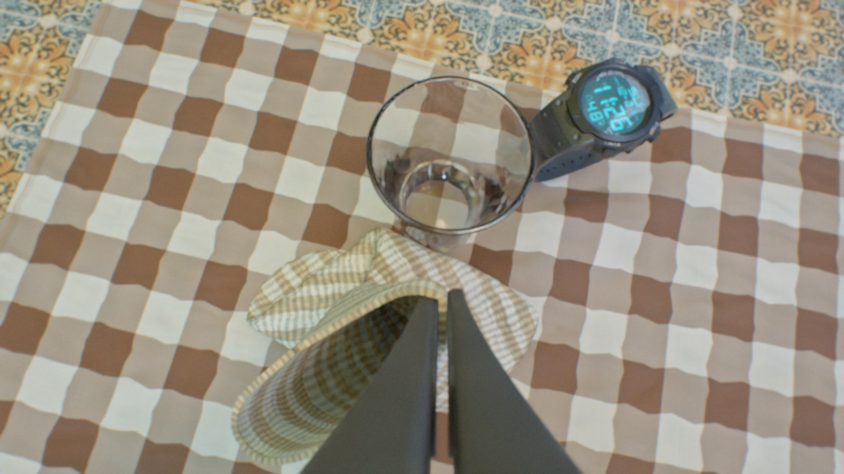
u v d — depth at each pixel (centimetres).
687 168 36.9
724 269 35.8
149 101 37.3
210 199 35.7
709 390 33.9
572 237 34.9
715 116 38.5
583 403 33.4
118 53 38.1
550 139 30.5
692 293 35.4
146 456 31.8
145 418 32.3
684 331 34.7
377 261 32.2
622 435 33.0
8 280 33.9
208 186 35.9
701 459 32.9
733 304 35.3
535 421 9.8
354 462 8.7
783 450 33.2
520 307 32.7
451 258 32.9
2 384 32.4
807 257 36.3
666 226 35.9
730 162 37.8
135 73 37.7
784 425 33.5
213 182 36.0
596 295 35.1
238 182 36.1
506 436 9.3
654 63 39.6
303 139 37.0
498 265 34.4
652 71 31.0
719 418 33.5
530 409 10.2
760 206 37.0
